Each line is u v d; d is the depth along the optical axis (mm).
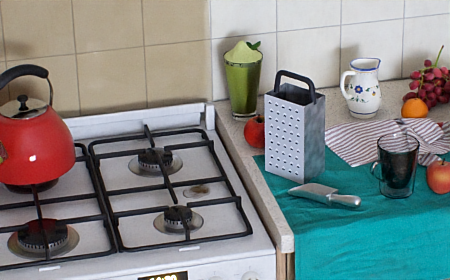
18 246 2630
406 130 2921
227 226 2693
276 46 3099
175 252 2609
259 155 2871
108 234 2643
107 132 3048
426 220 2634
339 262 2628
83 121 2994
